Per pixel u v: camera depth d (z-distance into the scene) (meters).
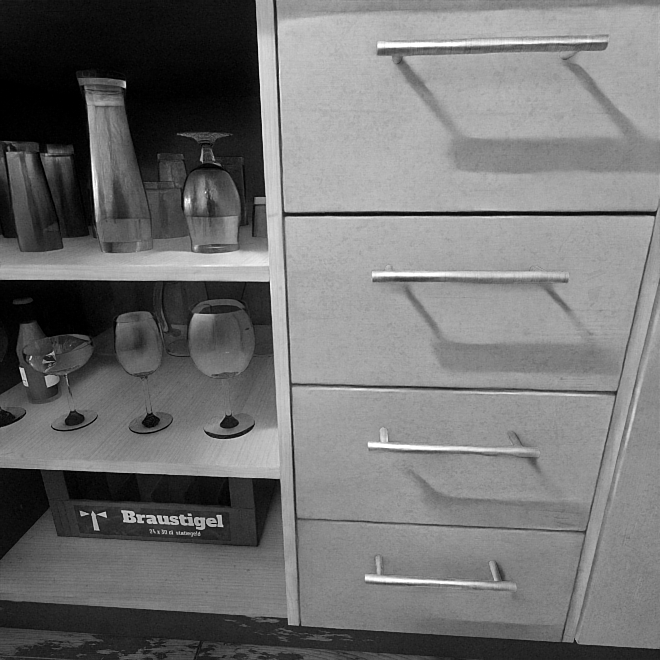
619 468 0.580
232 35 0.587
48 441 0.692
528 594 0.657
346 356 0.555
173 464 0.637
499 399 0.559
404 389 0.567
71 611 0.813
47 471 0.839
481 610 0.674
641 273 0.497
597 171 0.467
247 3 0.477
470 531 0.628
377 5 0.434
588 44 0.395
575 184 0.473
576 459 0.579
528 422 0.567
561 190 0.476
